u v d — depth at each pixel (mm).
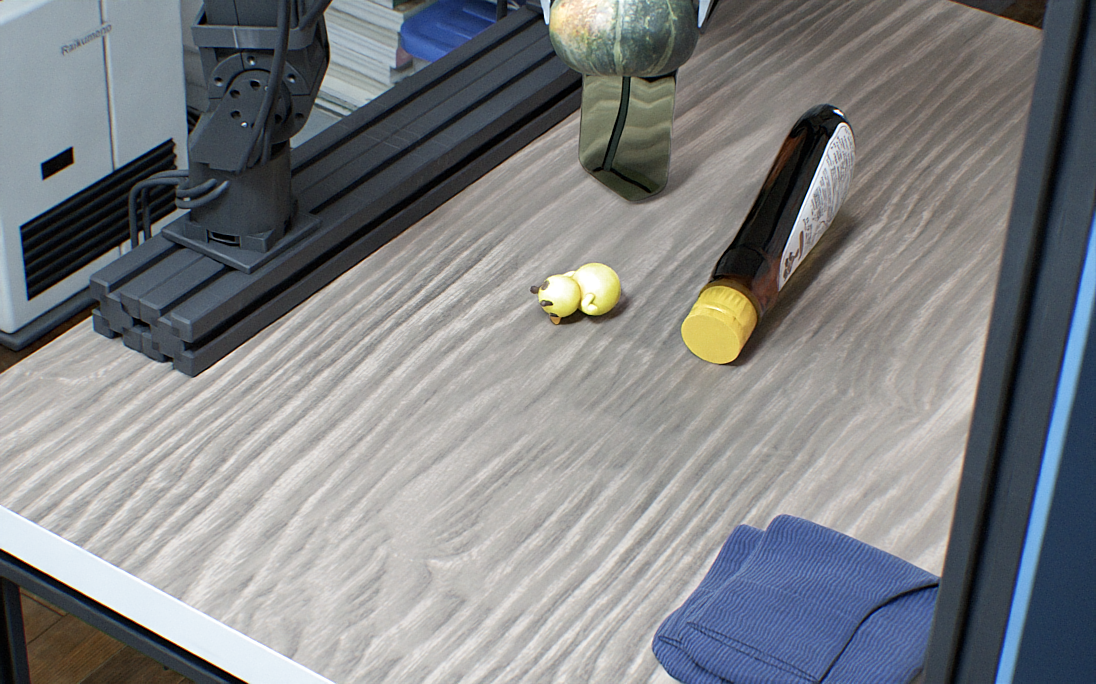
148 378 1325
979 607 869
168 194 2698
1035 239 771
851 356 1374
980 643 869
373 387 1327
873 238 1485
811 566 1186
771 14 1743
